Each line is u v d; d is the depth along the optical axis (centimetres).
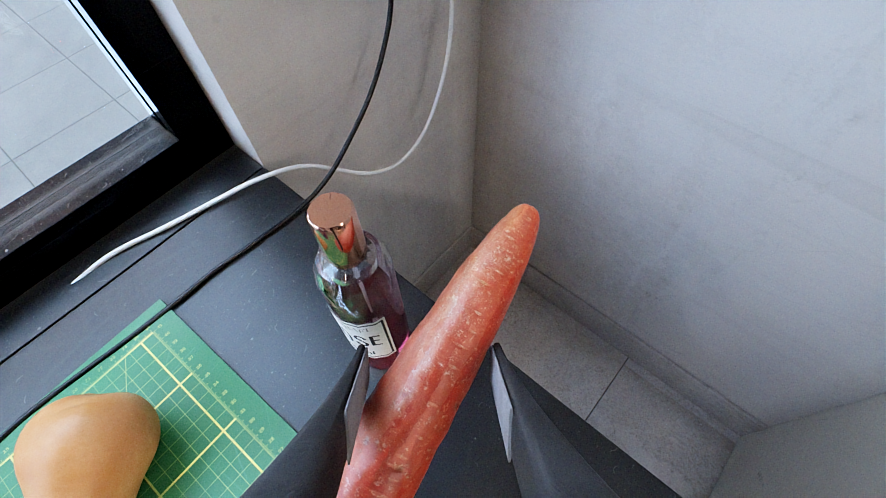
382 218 65.3
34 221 35.6
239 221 39.3
